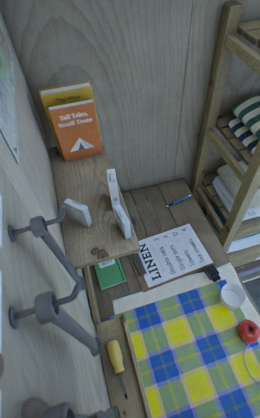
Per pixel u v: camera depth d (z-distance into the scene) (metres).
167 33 0.849
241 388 0.852
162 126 1.123
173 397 0.840
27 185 0.468
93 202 0.809
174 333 0.953
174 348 0.924
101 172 0.886
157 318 0.985
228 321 0.974
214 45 0.925
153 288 1.051
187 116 1.123
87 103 0.785
